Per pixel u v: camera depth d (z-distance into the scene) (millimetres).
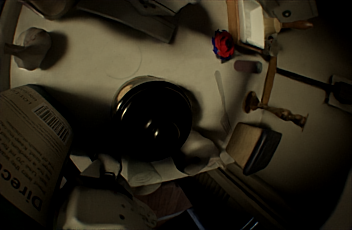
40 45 80
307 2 143
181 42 195
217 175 559
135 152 135
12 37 67
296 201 291
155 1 110
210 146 195
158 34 165
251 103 309
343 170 146
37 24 80
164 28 165
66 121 128
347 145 152
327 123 240
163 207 1824
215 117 287
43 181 51
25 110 67
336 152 192
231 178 537
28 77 99
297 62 343
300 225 206
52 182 62
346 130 164
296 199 294
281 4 205
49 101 114
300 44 314
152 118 130
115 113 123
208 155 212
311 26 142
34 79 106
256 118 392
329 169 204
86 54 138
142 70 183
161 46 183
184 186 830
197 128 272
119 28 146
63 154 96
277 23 220
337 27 135
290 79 381
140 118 126
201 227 1796
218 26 214
